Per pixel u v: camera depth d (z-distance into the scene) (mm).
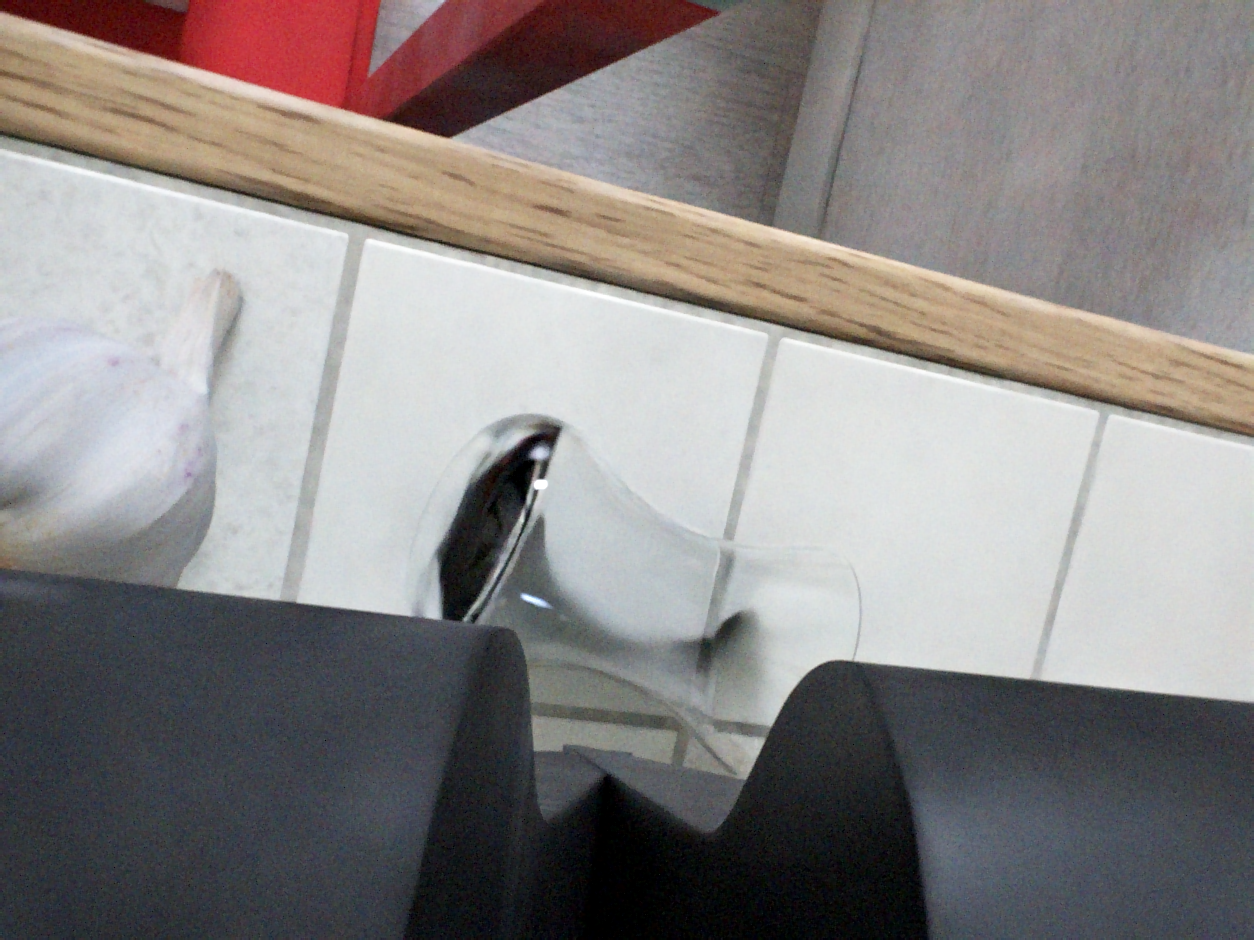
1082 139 855
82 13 833
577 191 277
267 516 268
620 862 63
